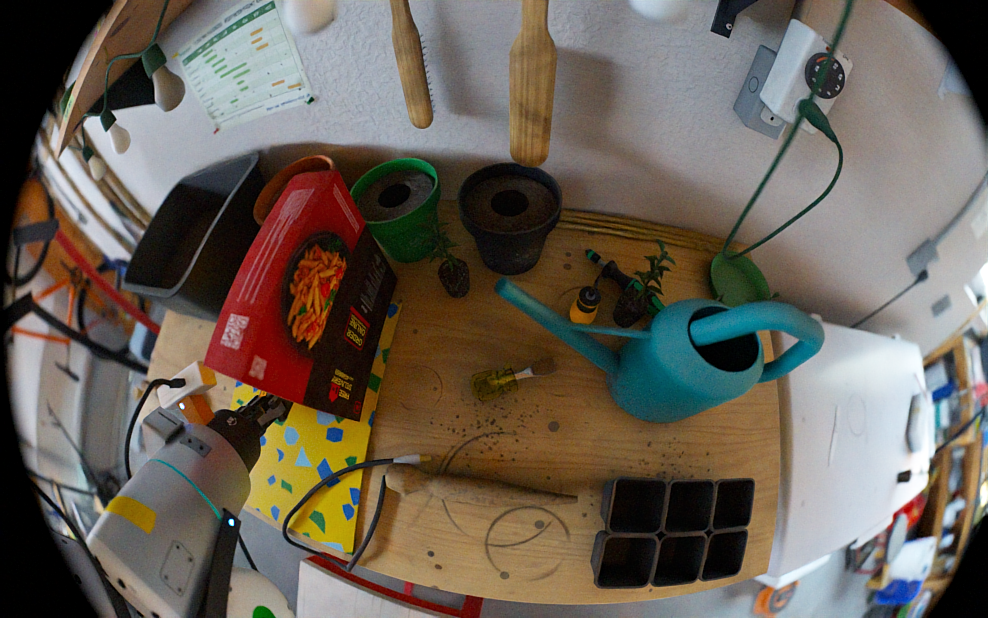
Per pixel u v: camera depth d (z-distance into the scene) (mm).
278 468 332
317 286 264
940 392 537
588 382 393
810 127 187
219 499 149
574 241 485
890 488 286
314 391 270
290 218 235
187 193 420
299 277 235
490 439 365
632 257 473
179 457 135
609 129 363
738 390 237
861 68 119
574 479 344
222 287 355
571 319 421
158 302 360
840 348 452
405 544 307
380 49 274
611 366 340
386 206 422
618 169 423
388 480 309
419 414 377
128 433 104
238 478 186
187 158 384
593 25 235
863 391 405
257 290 204
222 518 143
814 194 339
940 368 541
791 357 237
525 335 420
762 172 349
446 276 400
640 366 292
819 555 276
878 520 260
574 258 471
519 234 346
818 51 111
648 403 315
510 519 324
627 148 385
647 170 412
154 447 133
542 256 473
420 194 395
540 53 222
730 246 489
